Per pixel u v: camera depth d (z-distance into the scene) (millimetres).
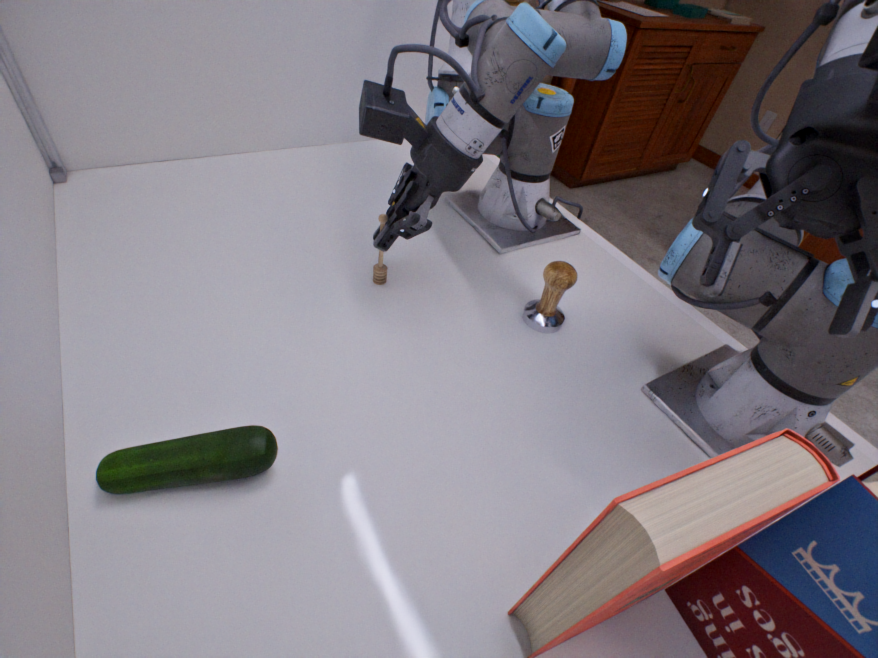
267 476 432
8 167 524
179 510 400
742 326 2005
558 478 471
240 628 345
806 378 450
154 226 680
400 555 398
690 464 505
